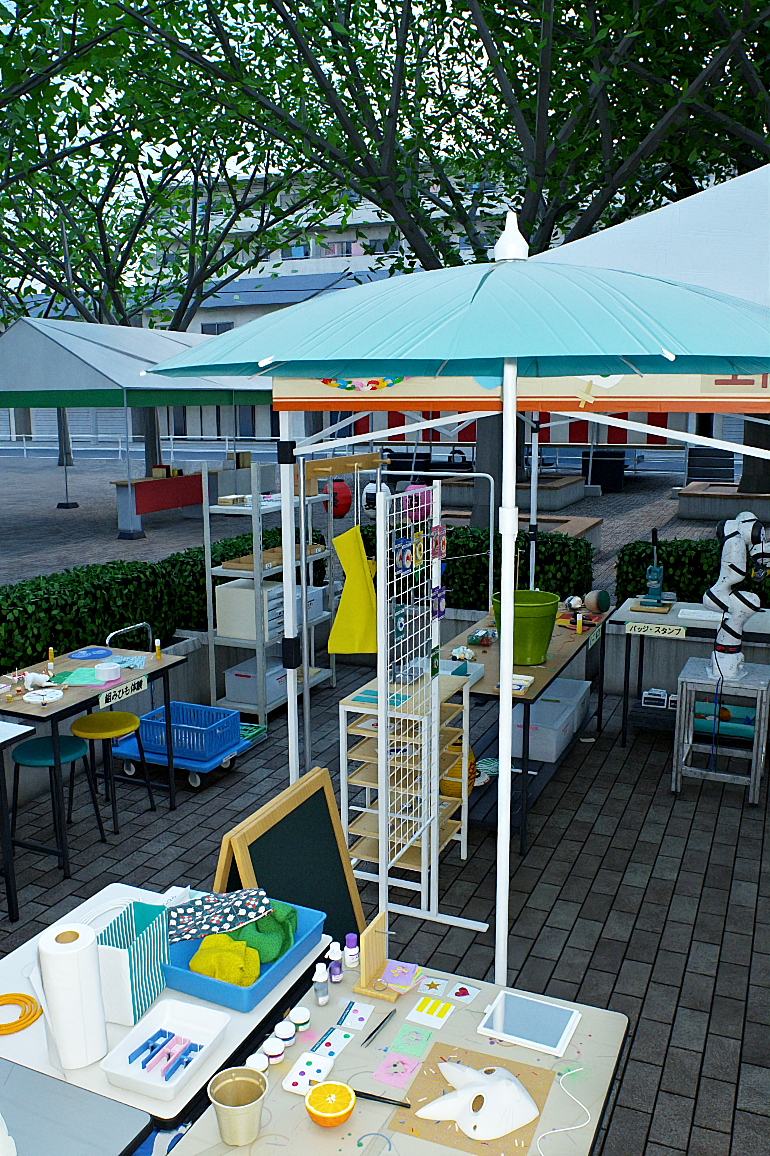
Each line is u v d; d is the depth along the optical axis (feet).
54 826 13.365
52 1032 5.089
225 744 15.099
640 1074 8.432
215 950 6.035
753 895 11.532
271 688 17.849
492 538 18.838
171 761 13.963
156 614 17.363
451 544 20.625
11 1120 4.675
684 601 18.830
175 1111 4.938
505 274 4.677
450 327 3.965
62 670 13.239
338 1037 5.544
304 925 6.631
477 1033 5.578
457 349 3.755
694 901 11.420
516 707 15.788
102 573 16.533
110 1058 5.178
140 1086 5.025
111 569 16.911
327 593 23.183
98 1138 4.569
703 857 12.536
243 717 18.259
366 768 11.852
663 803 14.256
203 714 15.694
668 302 4.293
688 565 18.720
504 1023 5.614
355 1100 4.849
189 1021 5.635
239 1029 5.619
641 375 7.583
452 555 20.633
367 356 3.851
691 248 9.681
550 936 10.712
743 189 10.660
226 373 6.812
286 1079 5.143
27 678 12.289
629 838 13.118
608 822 13.629
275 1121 4.873
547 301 4.196
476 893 11.682
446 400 8.633
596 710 17.419
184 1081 5.096
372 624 11.163
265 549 20.800
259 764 15.896
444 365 7.654
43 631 14.686
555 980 9.878
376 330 4.098
